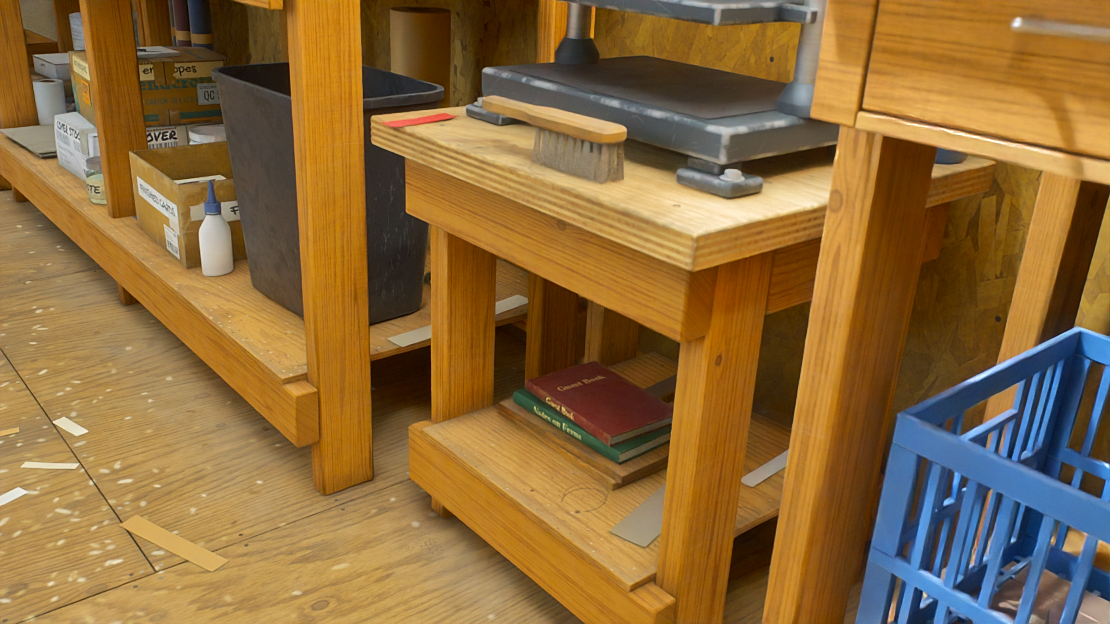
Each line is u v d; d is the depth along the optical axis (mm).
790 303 1037
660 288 946
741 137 967
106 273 2333
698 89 1145
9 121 2723
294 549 1390
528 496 1235
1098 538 711
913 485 872
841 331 791
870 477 900
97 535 1400
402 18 1831
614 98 1076
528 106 1059
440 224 1228
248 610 1269
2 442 1618
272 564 1357
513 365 1972
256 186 1612
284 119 1470
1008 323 1071
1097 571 1050
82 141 2254
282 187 1542
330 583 1325
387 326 1628
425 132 1172
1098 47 566
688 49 1550
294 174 1498
